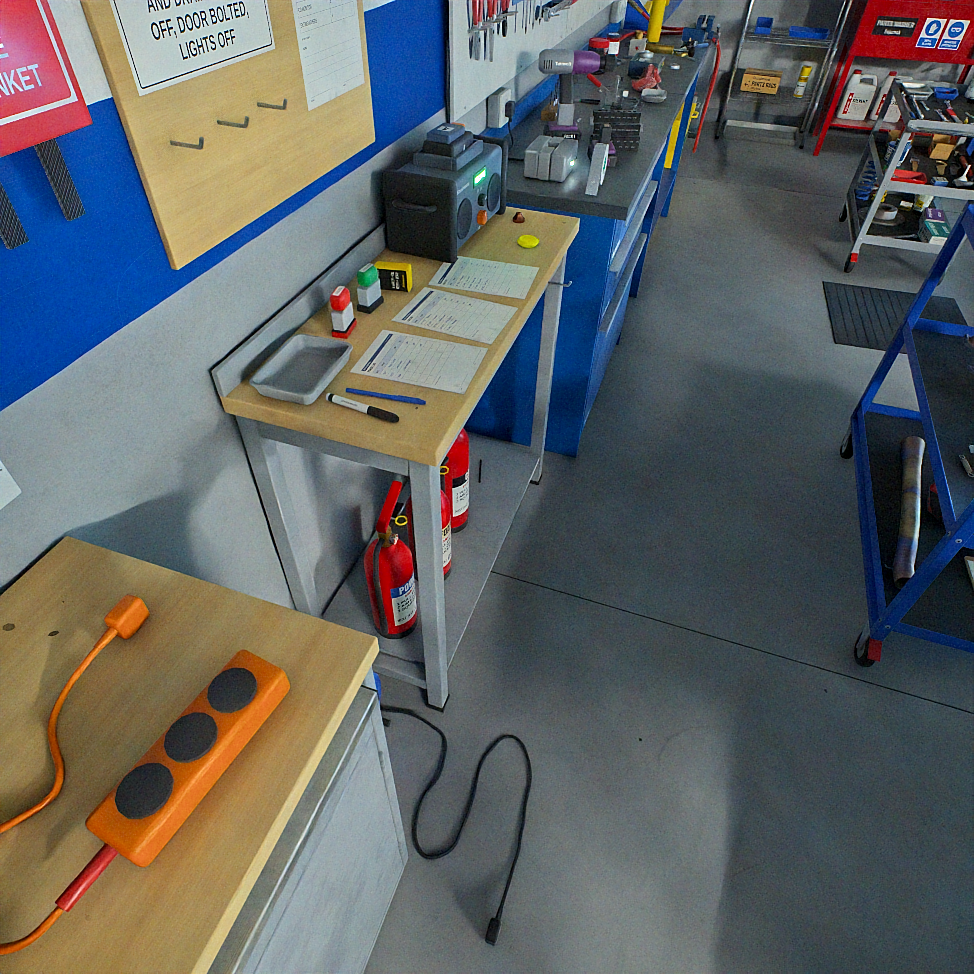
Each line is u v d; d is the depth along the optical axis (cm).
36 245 72.8
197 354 101.4
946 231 324.9
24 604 77.2
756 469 231.0
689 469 230.3
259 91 98.5
